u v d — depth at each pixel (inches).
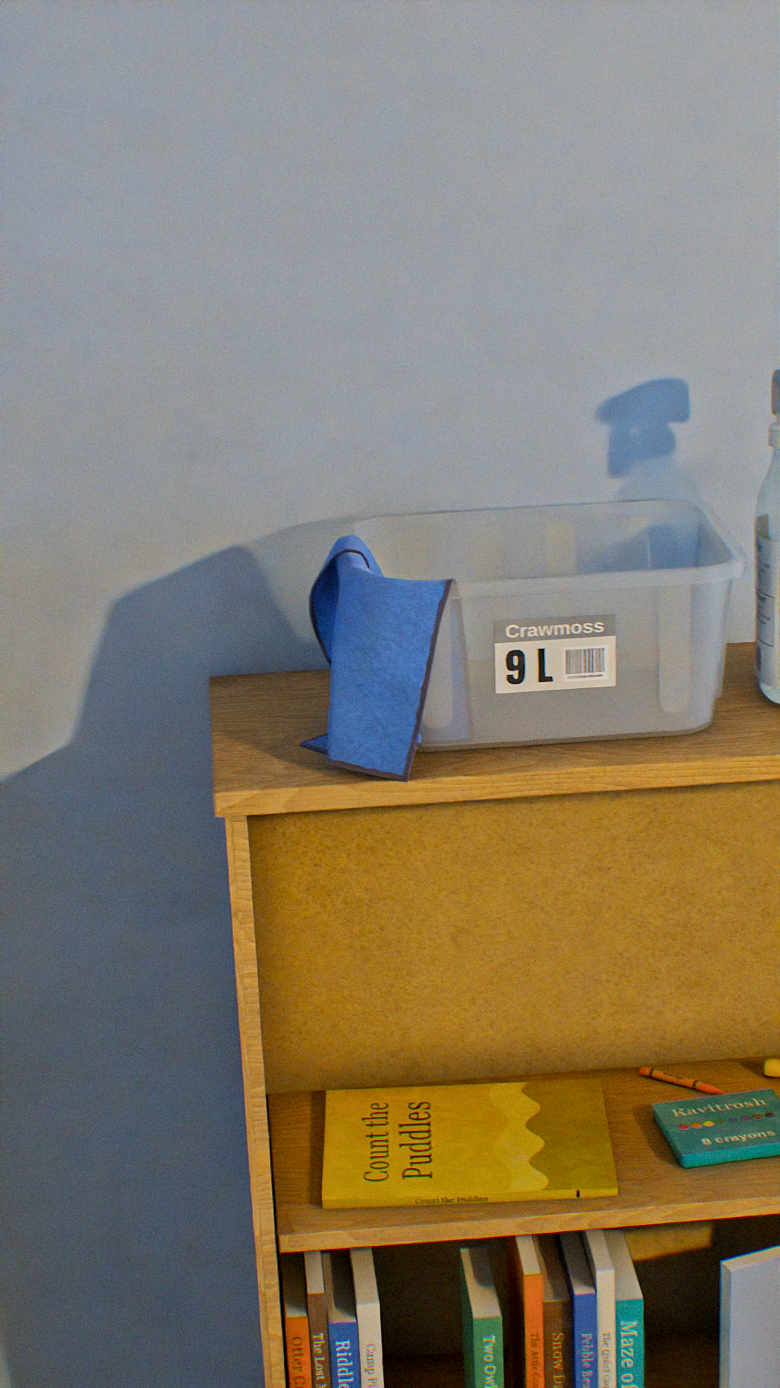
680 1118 102.07
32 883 104.99
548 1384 100.73
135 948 106.07
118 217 97.42
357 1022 106.57
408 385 99.96
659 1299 111.28
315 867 104.48
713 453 101.44
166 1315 111.15
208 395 99.62
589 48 96.58
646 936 106.21
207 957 106.37
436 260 98.61
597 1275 98.96
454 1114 103.89
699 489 101.83
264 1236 96.29
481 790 91.20
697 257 99.14
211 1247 110.30
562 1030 107.22
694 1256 110.75
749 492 101.98
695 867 105.45
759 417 101.12
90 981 106.38
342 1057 106.99
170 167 96.99
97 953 106.04
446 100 96.85
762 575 95.00
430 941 105.71
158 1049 107.44
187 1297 110.95
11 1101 107.76
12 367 98.84
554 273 99.01
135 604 101.86
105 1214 109.55
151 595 101.79
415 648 90.66
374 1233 96.87
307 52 96.03
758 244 99.13
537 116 97.22
